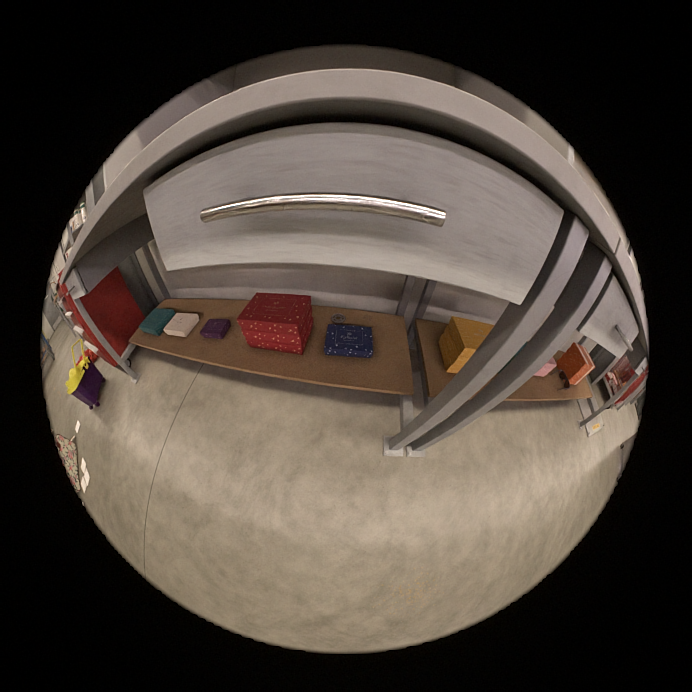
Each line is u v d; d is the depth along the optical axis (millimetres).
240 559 350
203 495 500
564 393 632
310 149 87
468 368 288
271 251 157
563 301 153
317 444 720
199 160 79
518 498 484
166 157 52
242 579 281
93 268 214
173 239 140
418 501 567
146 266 888
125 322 737
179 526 361
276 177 104
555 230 81
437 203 108
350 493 595
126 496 315
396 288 939
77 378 365
